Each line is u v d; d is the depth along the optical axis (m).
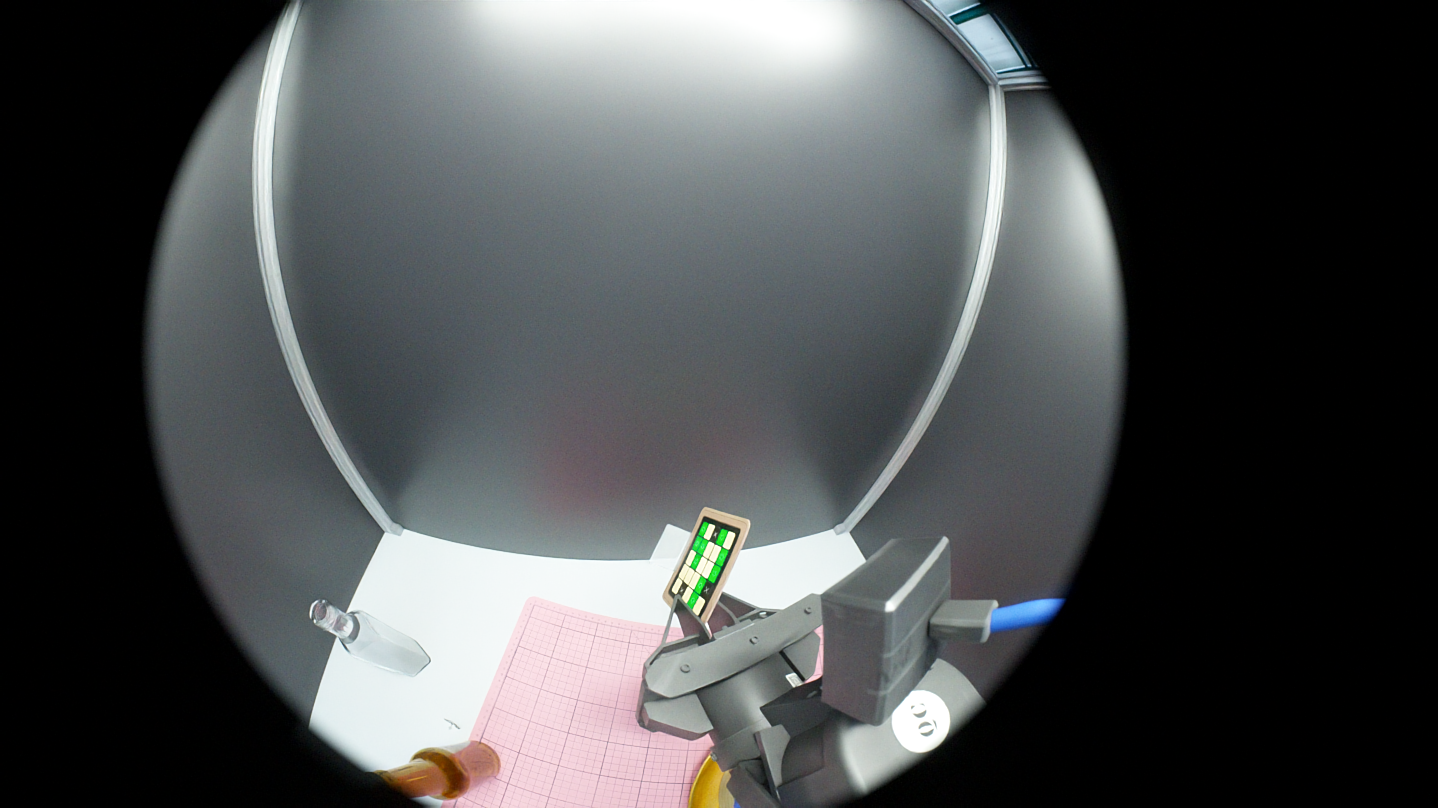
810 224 0.198
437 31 0.103
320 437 0.245
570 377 0.247
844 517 0.434
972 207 0.178
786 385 0.267
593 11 0.115
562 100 0.150
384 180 0.155
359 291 0.193
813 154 0.171
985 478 0.187
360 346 0.217
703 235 0.201
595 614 0.318
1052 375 0.107
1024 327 0.150
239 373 0.122
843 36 0.114
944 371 0.277
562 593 0.343
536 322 0.223
